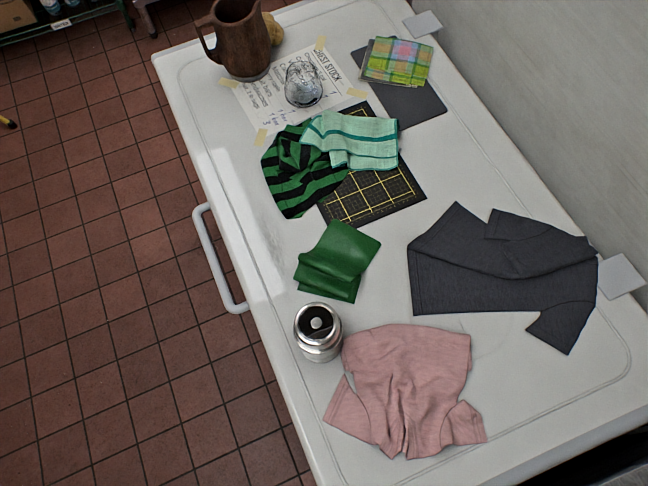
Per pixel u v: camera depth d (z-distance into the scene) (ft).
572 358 3.109
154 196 7.186
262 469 5.562
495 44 4.047
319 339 2.857
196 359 6.132
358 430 3.002
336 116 3.868
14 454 5.817
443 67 4.172
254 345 6.156
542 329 3.176
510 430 2.953
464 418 2.974
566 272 3.328
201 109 4.153
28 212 7.206
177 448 5.715
